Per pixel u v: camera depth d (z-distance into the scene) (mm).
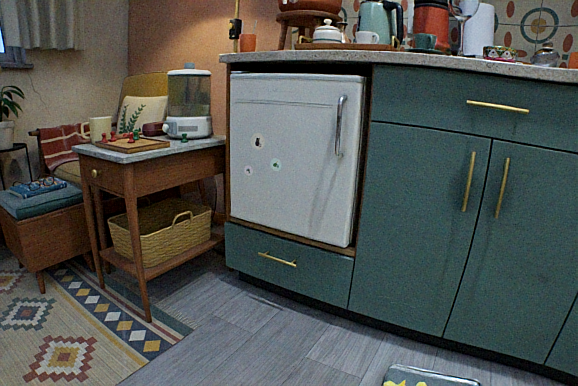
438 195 795
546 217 656
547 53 630
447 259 819
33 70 1484
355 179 920
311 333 1042
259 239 1142
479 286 784
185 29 1677
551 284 676
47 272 1230
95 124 994
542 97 603
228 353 934
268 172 1038
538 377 781
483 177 723
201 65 1679
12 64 1366
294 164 982
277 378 848
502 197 683
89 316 1009
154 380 796
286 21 1120
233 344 975
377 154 855
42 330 900
